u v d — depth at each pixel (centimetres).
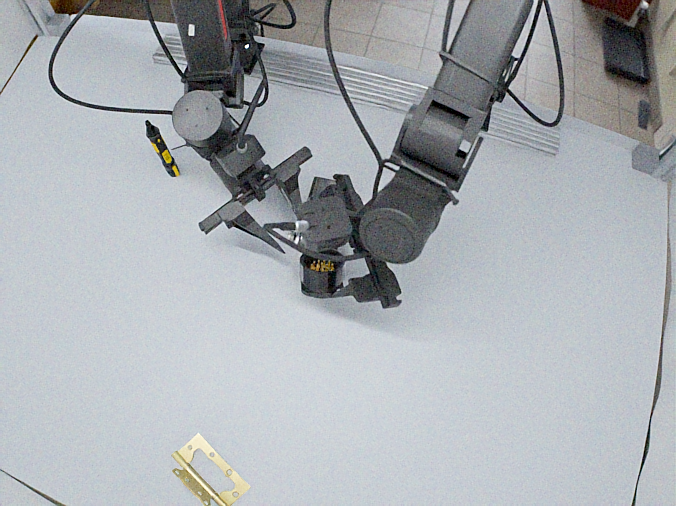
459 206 77.5
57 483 62.4
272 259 74.4
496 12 42.0
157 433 65.7
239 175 63.7
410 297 72.7
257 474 64.3
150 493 62.8
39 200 77.3
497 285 73.4
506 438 66.0
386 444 65.9
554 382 68.6
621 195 78.7
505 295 72.9
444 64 45.0
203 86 63.0
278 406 67.5
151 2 194.4
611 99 180.4
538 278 73.8
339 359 69.7
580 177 79.7
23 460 63.2
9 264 73.5
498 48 43.0
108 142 80.9
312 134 81.3
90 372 68.3
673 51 163.2
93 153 80.2
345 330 71.1
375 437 66.2
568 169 80.1
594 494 62.8
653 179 80.0
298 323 71.3
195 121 58.0
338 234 52.3
